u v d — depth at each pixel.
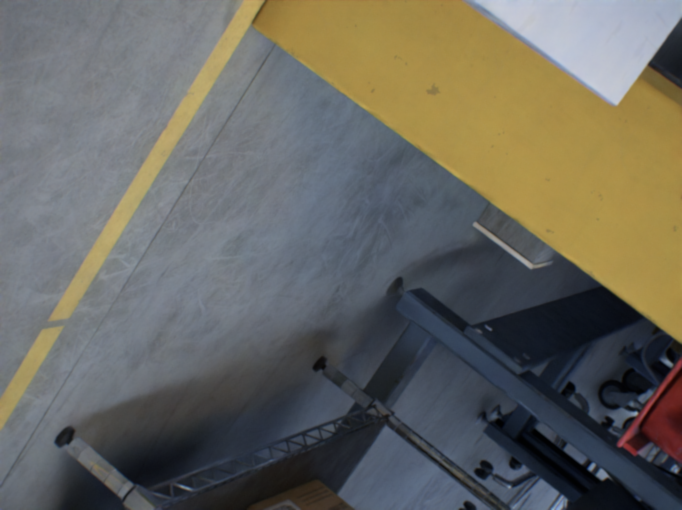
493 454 5.587
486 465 5.430
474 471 5.453
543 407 3.025
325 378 3.204
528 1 0.697
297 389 3.092
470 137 1.825
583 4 0.767
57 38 1.598
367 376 3.465
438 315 3.097
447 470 2.990
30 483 2.292
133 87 1.792
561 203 1.790
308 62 1.895
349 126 2.417
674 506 2.940
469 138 1.826
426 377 3.941
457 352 3.083
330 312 2.945
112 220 1.962
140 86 1.804
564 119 1.784
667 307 1.751
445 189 3.040
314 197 2.491
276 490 2.688
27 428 2.158
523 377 3.051
